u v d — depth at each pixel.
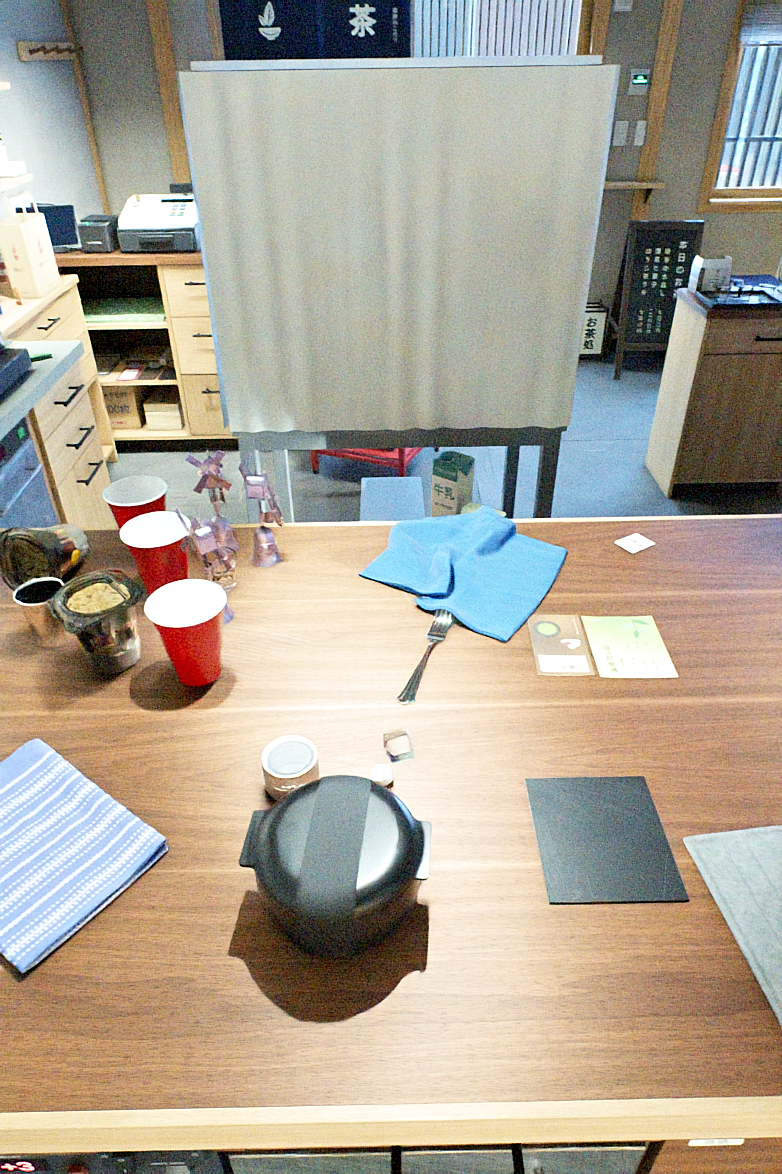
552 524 1.315
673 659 1.022
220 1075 0.614
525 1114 0.588
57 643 1.055
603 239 4.605
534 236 1.658
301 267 1.683
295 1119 0.587
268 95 1.506
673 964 0.683
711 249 4.646
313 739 0.912
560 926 0.714
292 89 1.495
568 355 1.810
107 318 3.460
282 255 1.679
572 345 1.799
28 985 0.675
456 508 1.665
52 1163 0.741
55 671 1.018
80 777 0.845
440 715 0.942
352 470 3.605
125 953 0.698
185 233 3.205
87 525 2.560
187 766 0.880
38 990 0.671
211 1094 0.603
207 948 0.701
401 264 1.683
